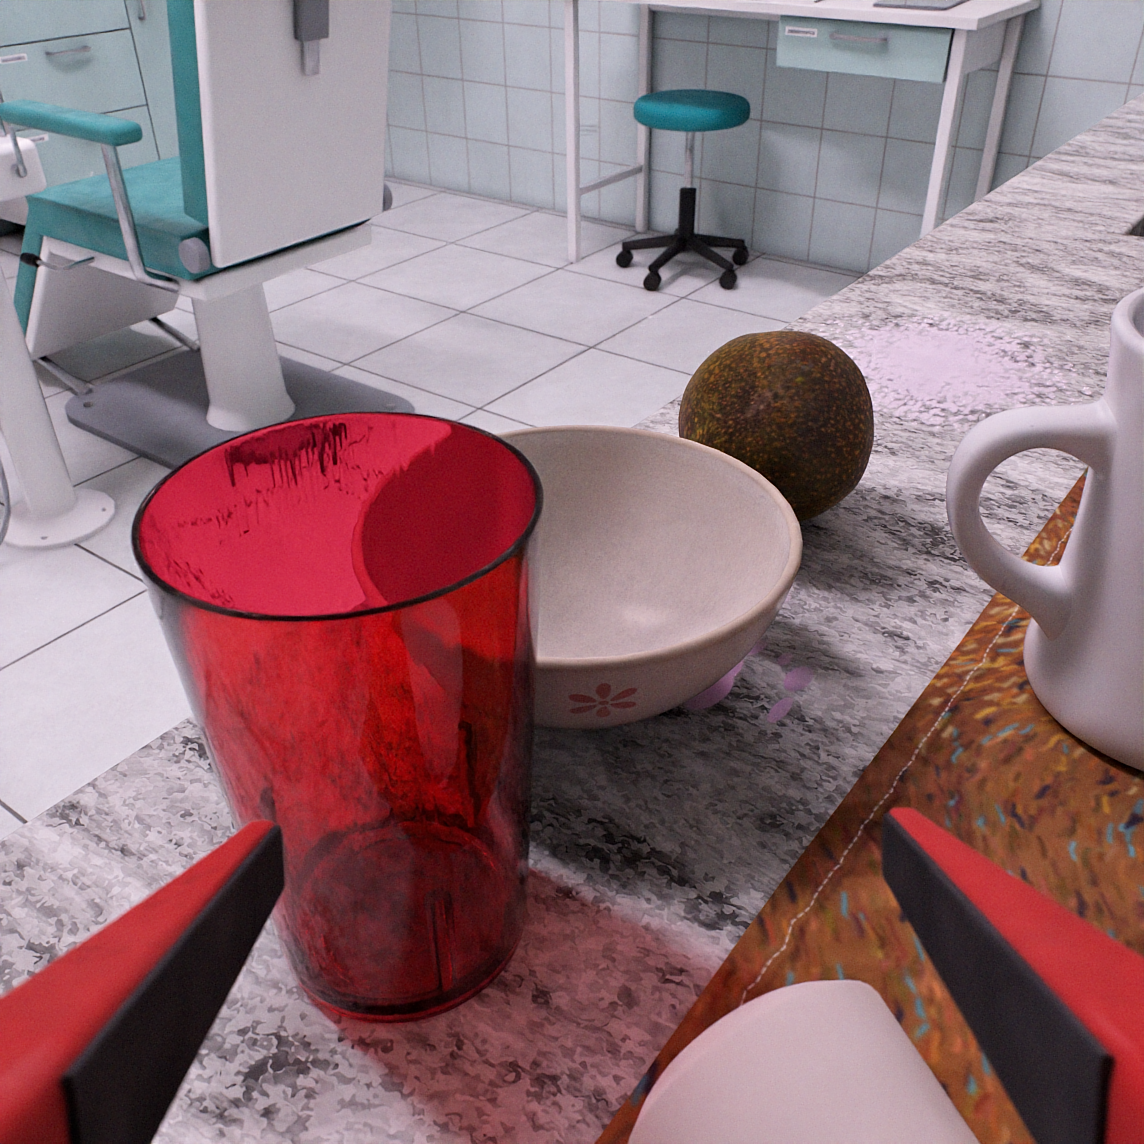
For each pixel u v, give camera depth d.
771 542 0.327
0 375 1.941
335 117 2.015
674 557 0.362
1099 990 0.103
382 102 2.091
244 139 1.876
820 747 0.324
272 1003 0.255
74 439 2.455
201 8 1.692
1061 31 2.710
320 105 1.972
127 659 1.793
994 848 0.290
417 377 2.715
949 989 0.132
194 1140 0.228
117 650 1.813
